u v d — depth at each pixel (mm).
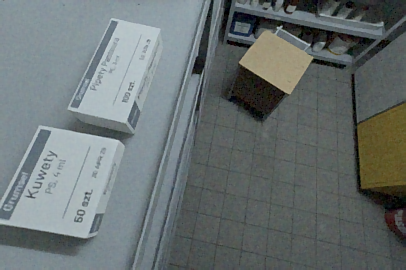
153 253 595
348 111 2183
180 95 343
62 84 360
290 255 1696
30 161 275
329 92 2248
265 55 1648
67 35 395
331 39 2188
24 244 278
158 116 350
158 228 617
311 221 1794
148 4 433
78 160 279
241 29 2185
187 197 1801
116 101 293
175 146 704
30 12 407
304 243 1733
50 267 271
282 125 2084
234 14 2046
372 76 1989
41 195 262
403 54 1724
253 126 2061
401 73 1700
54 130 291
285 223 1776
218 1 943
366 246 1755
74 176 272
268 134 2042
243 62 1612
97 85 300
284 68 1616
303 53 1677
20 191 262
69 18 408
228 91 2178
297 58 1657
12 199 259
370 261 1720
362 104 2034
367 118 1945
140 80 307
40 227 250
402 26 2243
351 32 1904
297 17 1923
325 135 2074
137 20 417
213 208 1783
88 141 288
